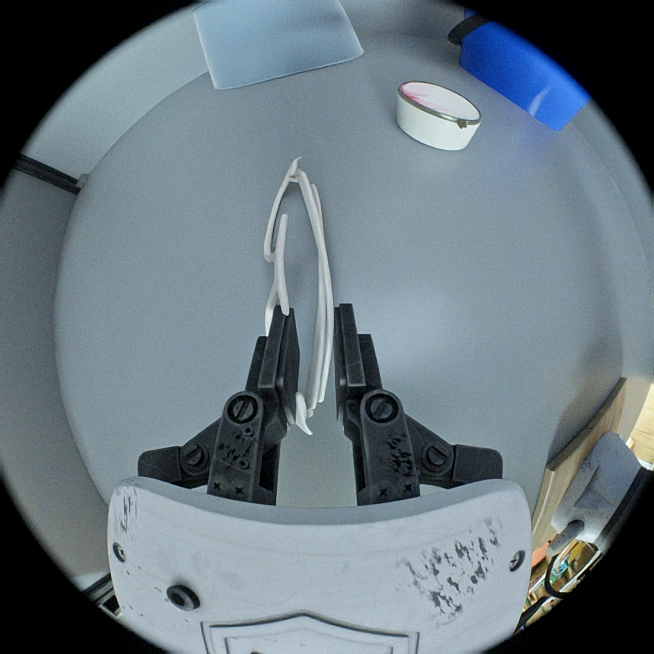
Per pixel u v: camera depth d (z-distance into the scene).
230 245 0.126
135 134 0.171
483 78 0.080
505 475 0.099
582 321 0.089
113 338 0.145
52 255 0.180
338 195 0.117
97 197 0.174
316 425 0.118
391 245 0.113
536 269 0.099
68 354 0.173
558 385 0.094
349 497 0.114
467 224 0.106
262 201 0.124
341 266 0.117
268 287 0.122
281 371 0.065
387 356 0.113
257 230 0.124
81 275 0.166
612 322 0.077
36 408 0.106
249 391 0.067
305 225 0.120
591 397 0.084
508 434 0.101
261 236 0.123
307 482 0.118
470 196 0.106
